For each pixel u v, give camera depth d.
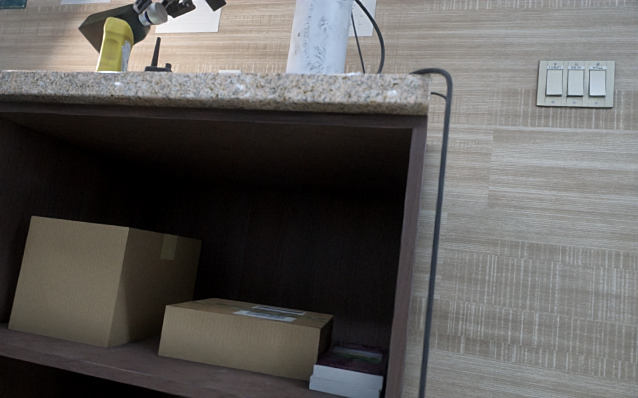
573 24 0.986
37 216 0.785
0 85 0.632
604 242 0.903
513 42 1.012
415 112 0.502
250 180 0.996
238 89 0.536
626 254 0.890
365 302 0.982
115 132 0.705
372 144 0.592
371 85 0.495
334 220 1.028
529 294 0.922
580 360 0.881
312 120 0.539
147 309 0.756
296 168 0.805
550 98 0.968
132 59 1.269
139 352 0.657
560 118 0.961
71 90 0.599
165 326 0.659
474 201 0.978
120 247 0.681
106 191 0.951
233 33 1.199
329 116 0.534
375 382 0.559
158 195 1.139
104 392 1.006
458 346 0.940
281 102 0.524
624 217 0.902
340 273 1.005
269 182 0.990
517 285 0.930
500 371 0.913
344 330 0.983
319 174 0.833
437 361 0.945
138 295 0.726
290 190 1.066
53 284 0.695
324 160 0.716
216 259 1.085
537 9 1.010
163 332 0.658
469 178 0.988
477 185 0.982
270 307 0.815
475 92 1.015
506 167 0.973
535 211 0.944
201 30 1.224
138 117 0.604
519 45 1.007
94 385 0.971
